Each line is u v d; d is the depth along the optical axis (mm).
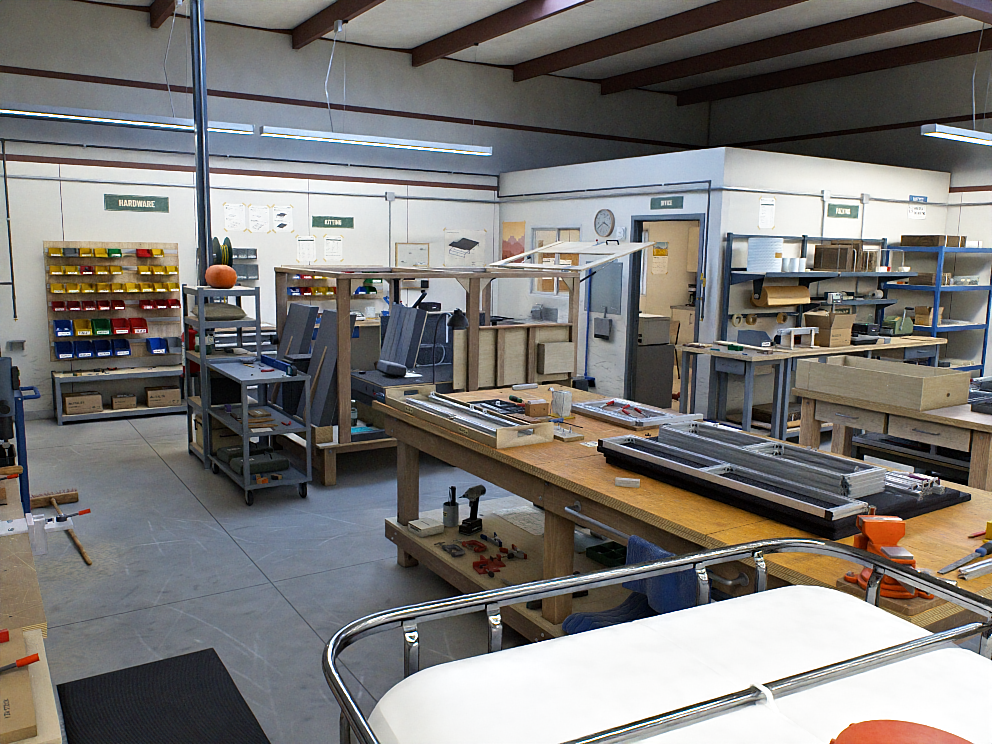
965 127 9117
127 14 7892
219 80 8424
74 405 7768
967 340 9246
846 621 1322
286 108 8831
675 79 10757
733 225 7496
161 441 7163
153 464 6424
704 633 1271
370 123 9366
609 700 1077
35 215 7703
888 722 954
